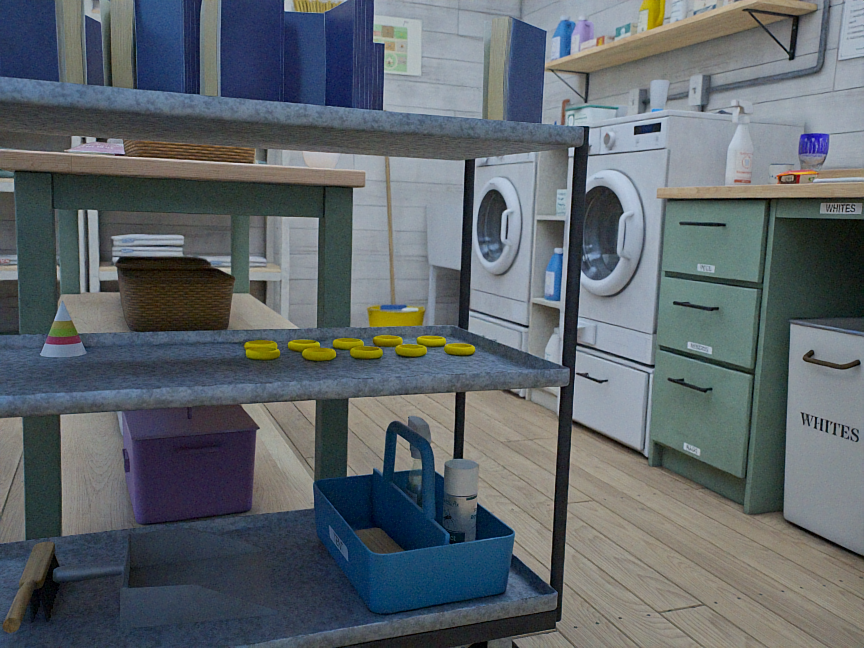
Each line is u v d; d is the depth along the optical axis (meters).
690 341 2.488
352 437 2.928
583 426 3.195
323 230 1.673
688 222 2.423
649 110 3.659
